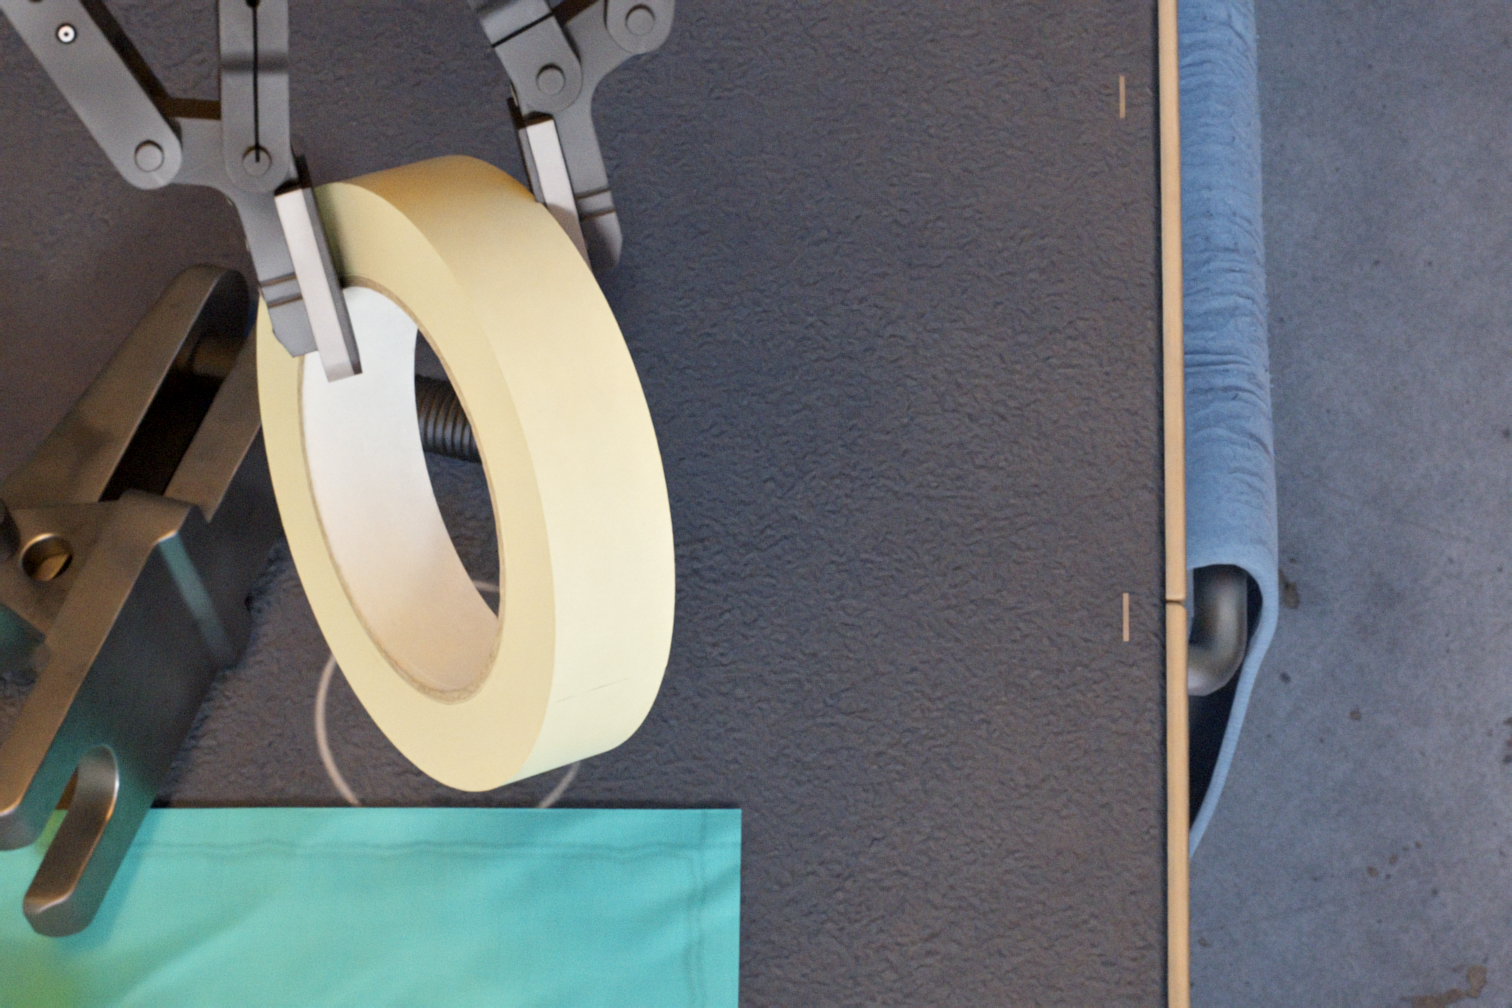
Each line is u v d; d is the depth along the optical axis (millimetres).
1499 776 1783
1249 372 1152
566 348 667
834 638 900
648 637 681
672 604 680
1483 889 1761
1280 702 1800
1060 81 961
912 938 870
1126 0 970
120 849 863
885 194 948
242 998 863
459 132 956
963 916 872
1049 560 907
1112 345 930
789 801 883
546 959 866
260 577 907
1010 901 873
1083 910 872
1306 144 1922
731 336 932
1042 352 930
